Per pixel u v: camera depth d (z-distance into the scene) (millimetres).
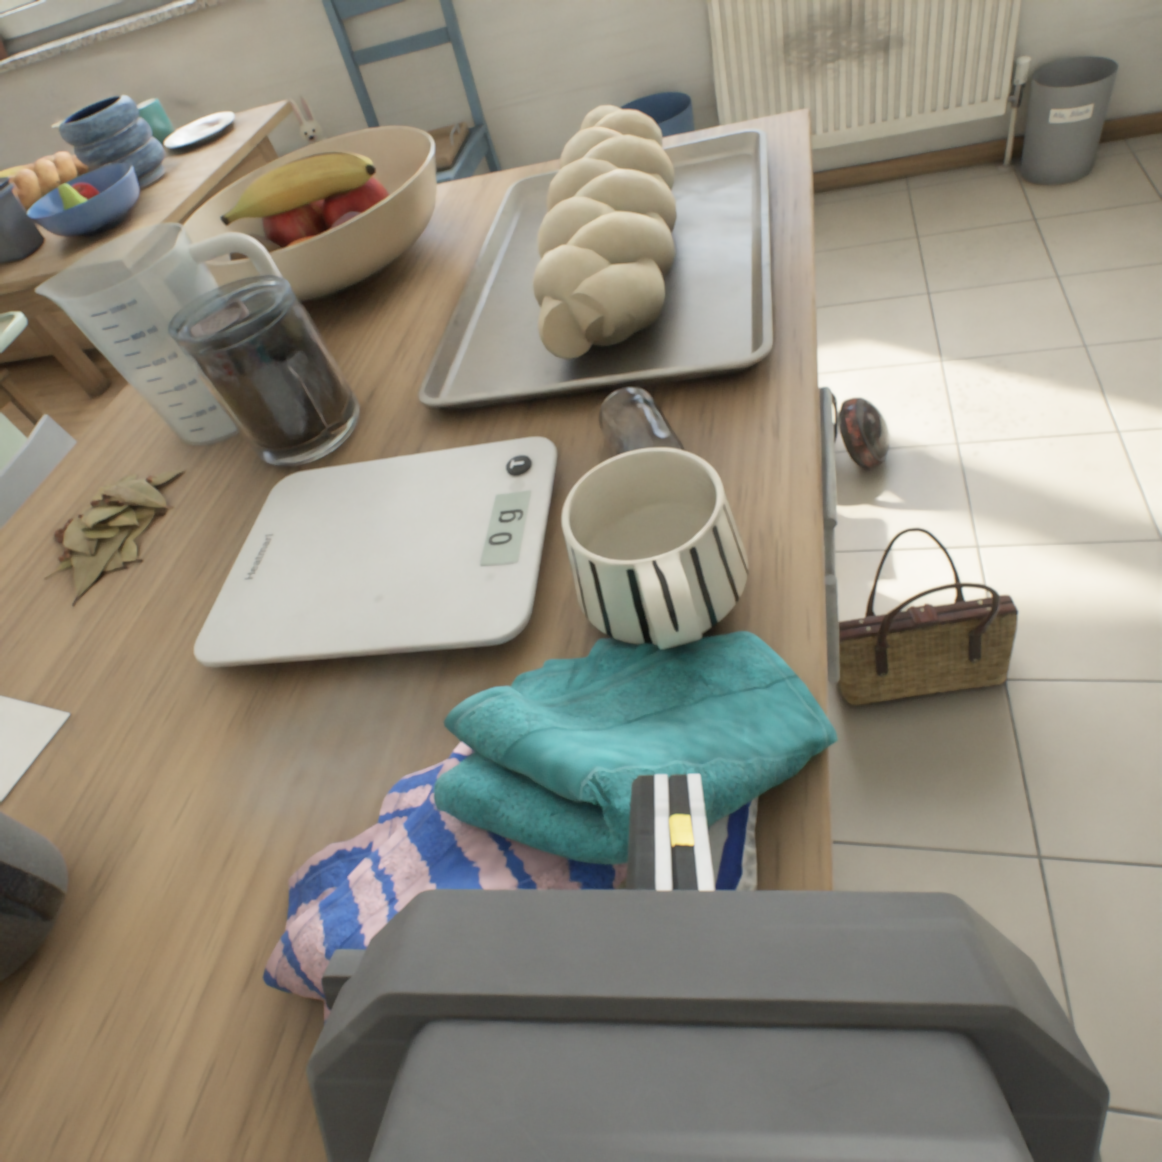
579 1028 110
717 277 626
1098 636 1310
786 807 334
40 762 467
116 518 603
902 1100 97
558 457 530
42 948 383
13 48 2746
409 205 724
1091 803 1145
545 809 288
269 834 392
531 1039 109
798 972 114
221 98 2659
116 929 379
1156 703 1215
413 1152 95
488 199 859
